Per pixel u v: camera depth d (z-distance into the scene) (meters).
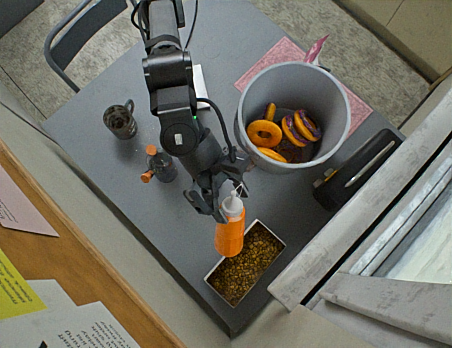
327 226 0.815
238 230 0.696
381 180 0.837
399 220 0.717
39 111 1.832
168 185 1.098
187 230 1.068
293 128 1.010
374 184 0.835
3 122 0.842
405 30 1.793
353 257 0.740
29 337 0.239
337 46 2.028
